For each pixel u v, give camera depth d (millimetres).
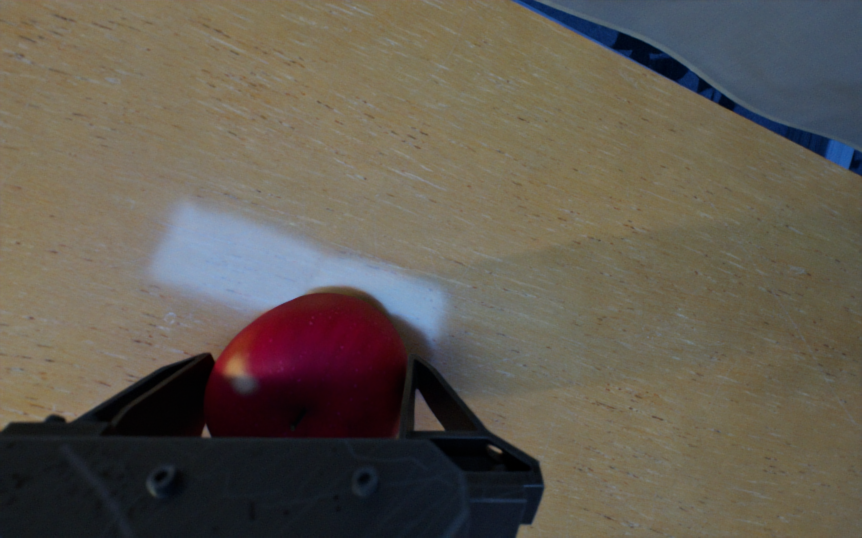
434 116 196
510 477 96
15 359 164
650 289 221
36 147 165
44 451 71
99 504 63
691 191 225
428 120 196
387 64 192
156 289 174
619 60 216
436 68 196
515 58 204
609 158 215
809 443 244
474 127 200
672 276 224
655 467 223
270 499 63
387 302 193
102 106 169
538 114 207
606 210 215
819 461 245
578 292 213
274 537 59
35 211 165
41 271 165
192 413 132
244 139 180
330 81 187
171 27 174
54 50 165
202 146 177
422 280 196
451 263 199
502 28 203
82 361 169
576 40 211
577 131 211
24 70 163
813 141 400
